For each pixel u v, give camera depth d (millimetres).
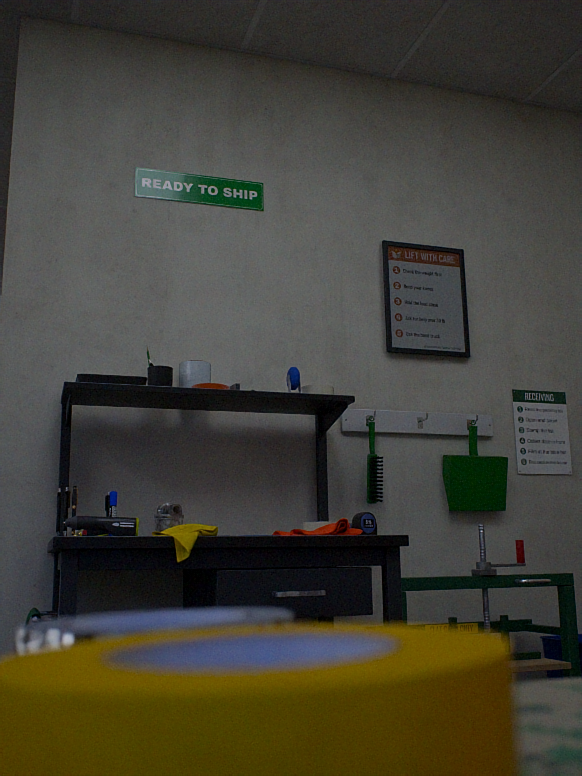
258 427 2734
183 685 159
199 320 2747
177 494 2606
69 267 2648
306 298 2884
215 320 2764
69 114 2755
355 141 3080
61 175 2703
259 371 2775
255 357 2781
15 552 2423
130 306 2684
